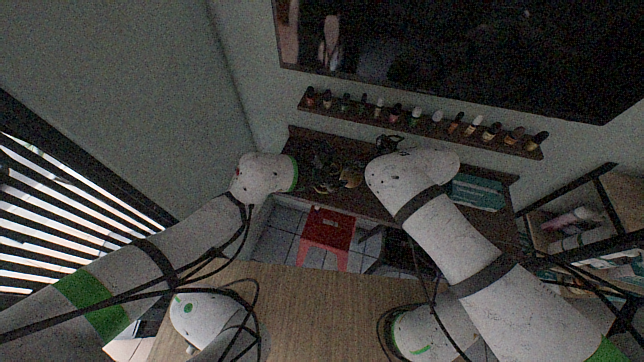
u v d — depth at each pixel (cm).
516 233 89.4
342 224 124.4
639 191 77.9
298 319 79.8
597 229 83.2
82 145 53.5
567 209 105.0
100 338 31.2
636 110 65.3
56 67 44.5
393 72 48.9
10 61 38.8
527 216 109.6
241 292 84.4
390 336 73.3
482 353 145.1
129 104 59.7
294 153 111.5
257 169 50.4
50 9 41.8
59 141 50.7
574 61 38.4
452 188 93.0
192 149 86.2
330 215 127.3
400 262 113.3
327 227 123.3
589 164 83.4
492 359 143.5
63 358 25.7
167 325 78.3
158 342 75.6
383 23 42.1
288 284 86.2
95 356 27.6
